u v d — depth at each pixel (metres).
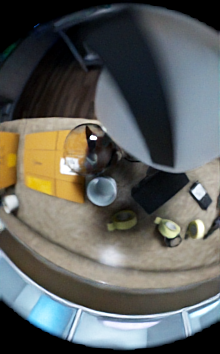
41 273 0.174
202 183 0.232
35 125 0.240
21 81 0.808
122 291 0.213
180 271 0.293
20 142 0.255
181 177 0.195
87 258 0.316
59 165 0.248
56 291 0.139
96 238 0.288
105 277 0.251
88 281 0.226
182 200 0.244
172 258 0.286
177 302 0.146
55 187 0.265
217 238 0.260
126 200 0.256
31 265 0.179
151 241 0.274
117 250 0.291
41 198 0.283
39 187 0.267
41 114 1.106
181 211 0.250
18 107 1.096
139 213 0.260
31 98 1.055
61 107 1.074
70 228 0.291
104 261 0.310
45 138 0.238
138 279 0.261
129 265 0.305
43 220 0.301
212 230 0.242
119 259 0.301
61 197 0.264
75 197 0.259
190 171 0.230
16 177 0.284
